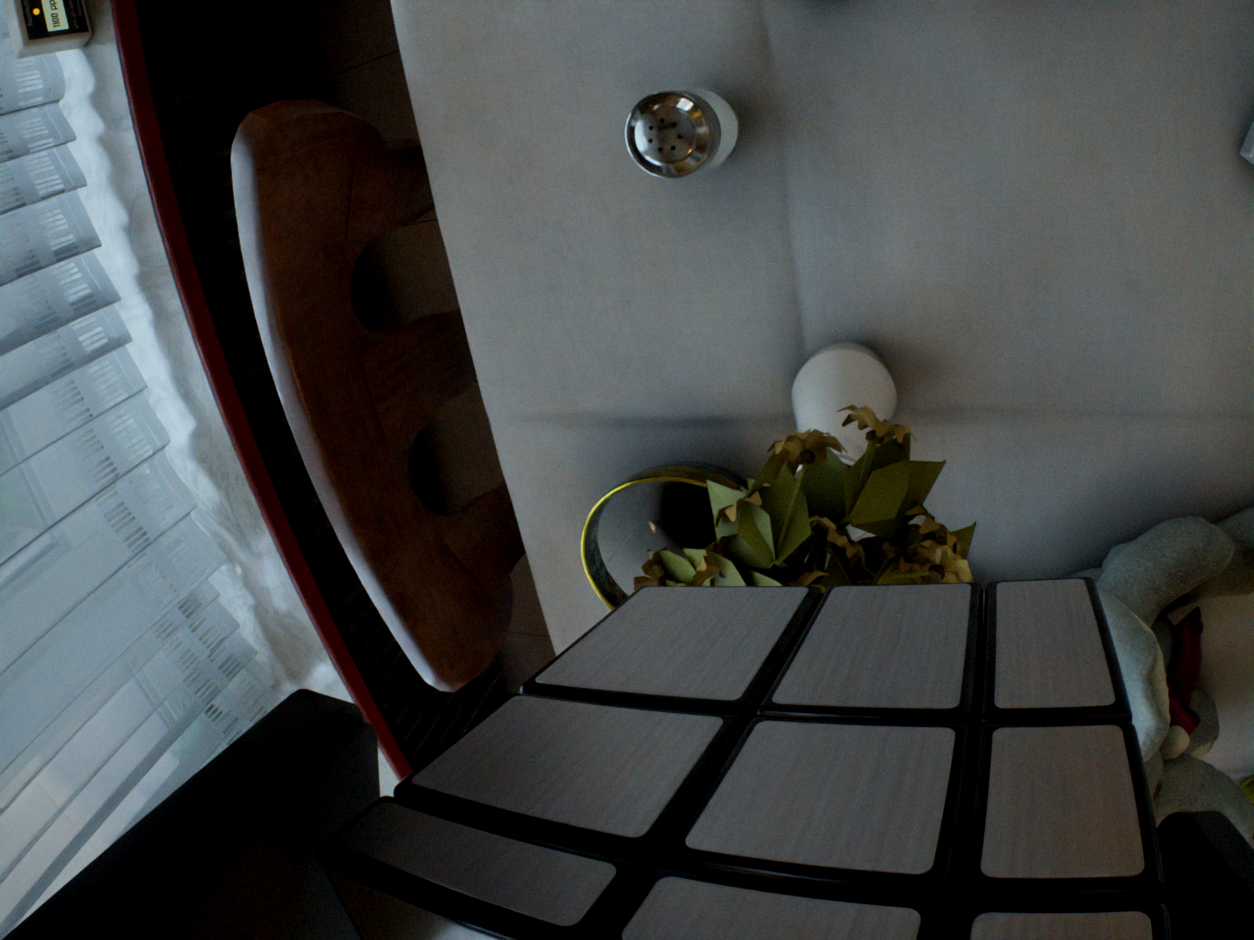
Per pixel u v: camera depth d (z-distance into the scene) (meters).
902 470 0.212
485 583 0.587
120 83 0.604
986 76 0.286
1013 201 0.312
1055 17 0.258
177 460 0.881
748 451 0.433
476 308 0.442
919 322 0.361
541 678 0.071
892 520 0.217
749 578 0.231
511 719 0.063
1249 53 0.222
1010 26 0.269
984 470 0.388
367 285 1.141
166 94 0.717
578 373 0.443
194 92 0.756
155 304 0.749
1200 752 0.374
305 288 0.442
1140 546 0.327
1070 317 0.330
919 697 0.054
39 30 0.508
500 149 0.384
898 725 0.051
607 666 0.071
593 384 0.443
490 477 1.501
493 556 0.603
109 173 0.673
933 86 0.298
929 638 0.063
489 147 0.385
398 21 0.360
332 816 0.050
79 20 0.555
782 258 0.369
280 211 0.393
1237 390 0.309
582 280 0.411
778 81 0.322
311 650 0.991
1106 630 0.056
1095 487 0.368
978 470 0.390
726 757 0.052
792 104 0.326
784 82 0.321
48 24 0.517
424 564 0.551
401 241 1.285
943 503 0.408
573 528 0.505
